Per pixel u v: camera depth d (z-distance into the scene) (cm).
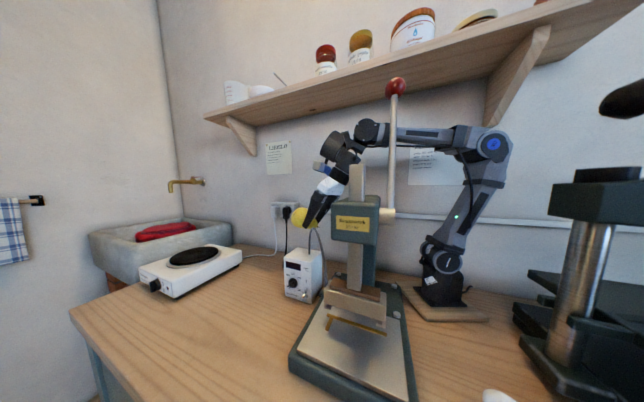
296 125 67.7
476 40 31.9
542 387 25.1
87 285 77.3
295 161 70.2
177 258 54.2
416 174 52.1
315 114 63.6
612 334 20.3
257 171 79.9
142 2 89.9
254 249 82.0
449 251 38.2
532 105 40.1
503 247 45.7
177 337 34.2
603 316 22.5
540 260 43.0
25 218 63.1
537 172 41.2
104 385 44.8
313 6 58.6
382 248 59.7
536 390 24.7
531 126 40.6
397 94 32.5
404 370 23.9
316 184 67.4
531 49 30.5
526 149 41.5
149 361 29.5
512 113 41.6
